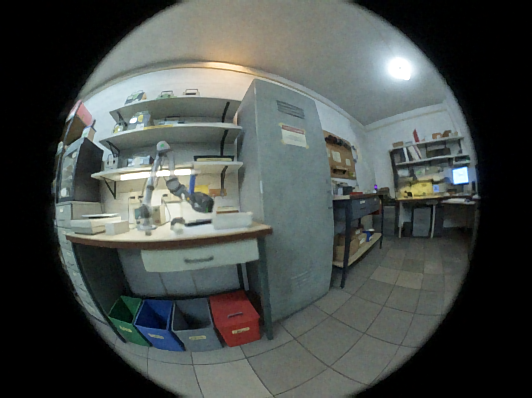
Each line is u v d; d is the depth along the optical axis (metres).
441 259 0.413
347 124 2.101
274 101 0.766
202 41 0.603
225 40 0.684
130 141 0.582
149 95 0.691
